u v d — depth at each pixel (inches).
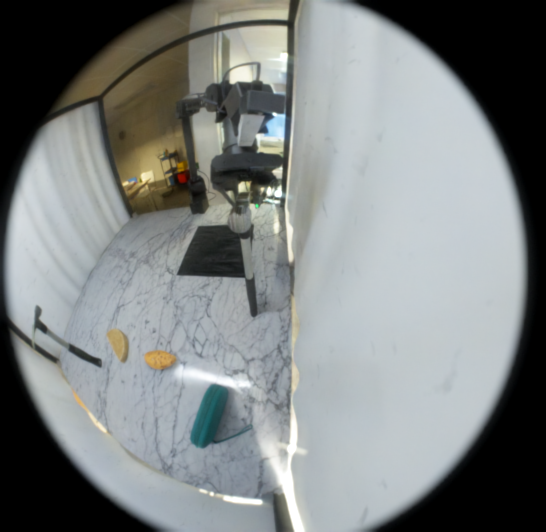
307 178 13.71
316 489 2.56
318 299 9.61
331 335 6.43
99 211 21.03
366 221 4.02
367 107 2.84
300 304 15.53
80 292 16.51
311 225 11.88
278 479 6.05
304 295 14.04
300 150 17.31
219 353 14.42
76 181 11.04
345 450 2.62
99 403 6.74
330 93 5.10
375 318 3.71
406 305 2.58
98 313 15.01
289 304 18.12
